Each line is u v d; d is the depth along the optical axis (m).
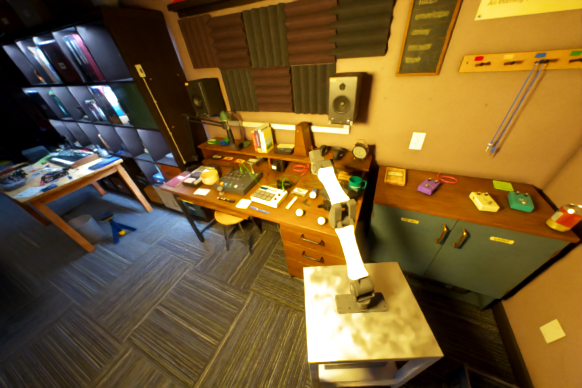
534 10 0.771
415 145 1.236
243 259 1.757
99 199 2.741
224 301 1.470
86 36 1.312
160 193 2.260
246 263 1.722
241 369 1.146
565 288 0.885
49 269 1.835
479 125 1.051
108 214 1.962
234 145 1.419
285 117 1.496
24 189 1.658
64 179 1.752
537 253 0.902
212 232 2.057
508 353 1.098
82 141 2.367
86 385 1.142
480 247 1.001
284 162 1.666
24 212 2.625
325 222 1.064
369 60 1.080
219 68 1.453
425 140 1.199
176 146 1.645
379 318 0.736
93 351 1.276
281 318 1.347
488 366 1.075
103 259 1.880
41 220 2.313
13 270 1.858
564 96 0.872
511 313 1.147
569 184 0.961
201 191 1.389
